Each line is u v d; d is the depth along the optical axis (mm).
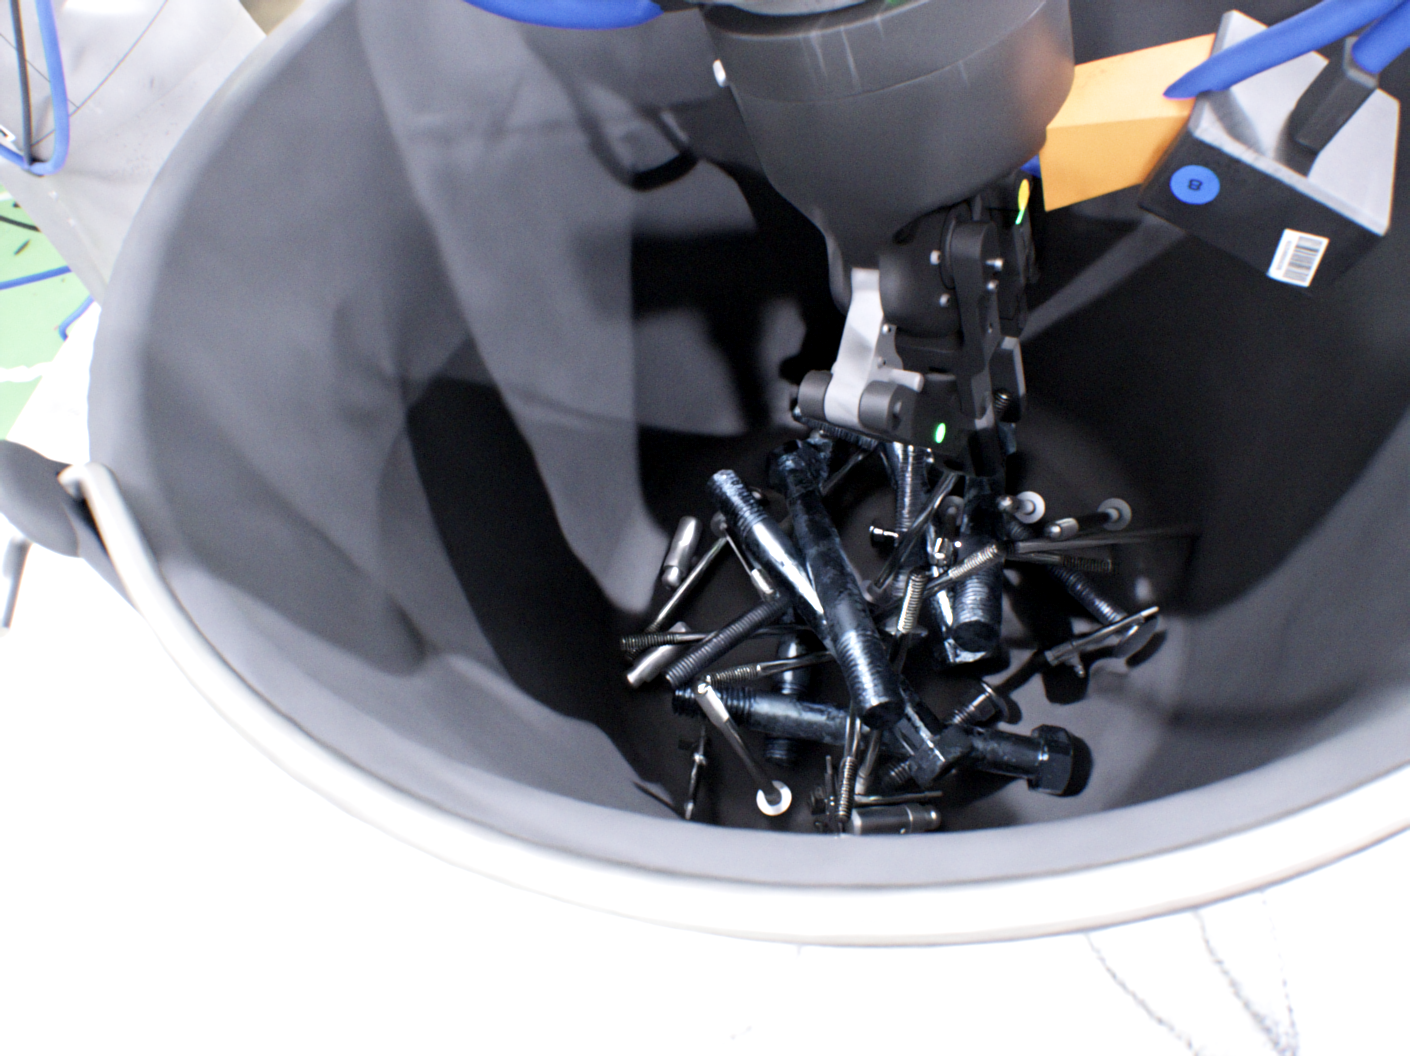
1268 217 143
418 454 248
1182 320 280
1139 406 323
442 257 258
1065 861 68
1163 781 244
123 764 418
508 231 278
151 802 402
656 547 399
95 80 414
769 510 395
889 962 297
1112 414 342
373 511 212
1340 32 119
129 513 100
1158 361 301
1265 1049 252
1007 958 288
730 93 291
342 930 348
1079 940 285
